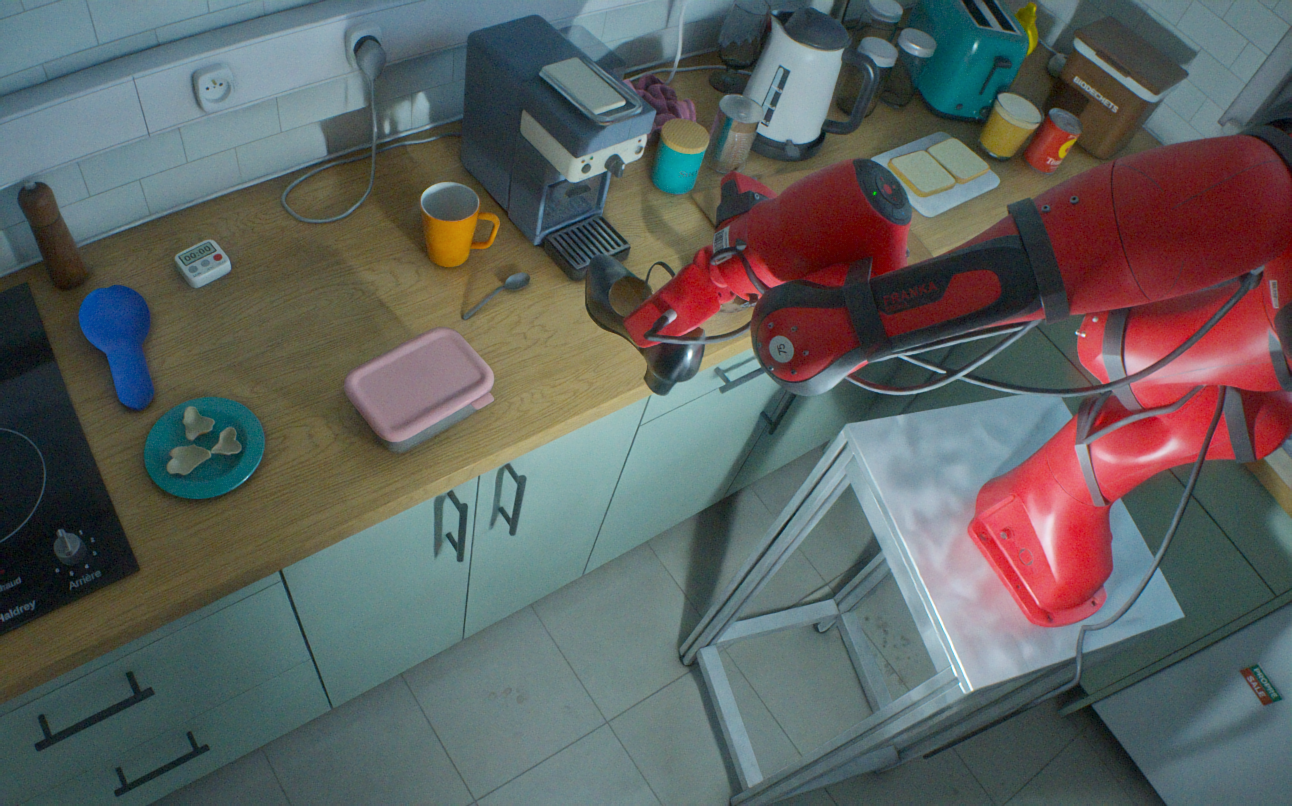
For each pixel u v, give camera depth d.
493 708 1.857
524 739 1.831
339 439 1.098
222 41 1.058
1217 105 1.571
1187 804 1.716
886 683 1.978
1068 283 0.576
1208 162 0.496
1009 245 0.580
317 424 1.106
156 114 1.074
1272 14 1.387
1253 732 1.506
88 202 1.173
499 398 1.156
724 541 2.121
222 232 1.255
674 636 1.984
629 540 1.871
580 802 1.776
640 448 1.466
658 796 1.798
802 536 1.384
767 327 0.719
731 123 1.354
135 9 0.987
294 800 1.715
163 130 1.099
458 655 1.908
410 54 1.222
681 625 1.999
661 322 0.826
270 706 1.487
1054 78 1.778
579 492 1.474
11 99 0.971
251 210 1.283
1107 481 0.917
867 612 2.065
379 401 1.061
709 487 1.885
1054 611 1.034
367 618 1.405
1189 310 0.739
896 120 1.590
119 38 1.006
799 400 1.745
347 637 1.424
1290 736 1.430
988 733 1.938
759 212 0.792
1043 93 1.734
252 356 1.148
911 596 1.076
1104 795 1.884
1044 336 1.612
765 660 1.977
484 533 1.388
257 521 1.030
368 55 1.137
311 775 1.744
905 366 1.950
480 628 1.790
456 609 1.611
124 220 1.234
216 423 1.083
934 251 1.407
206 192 1.280
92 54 1.002
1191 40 1.554
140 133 1.083
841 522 2.185
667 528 1.962
